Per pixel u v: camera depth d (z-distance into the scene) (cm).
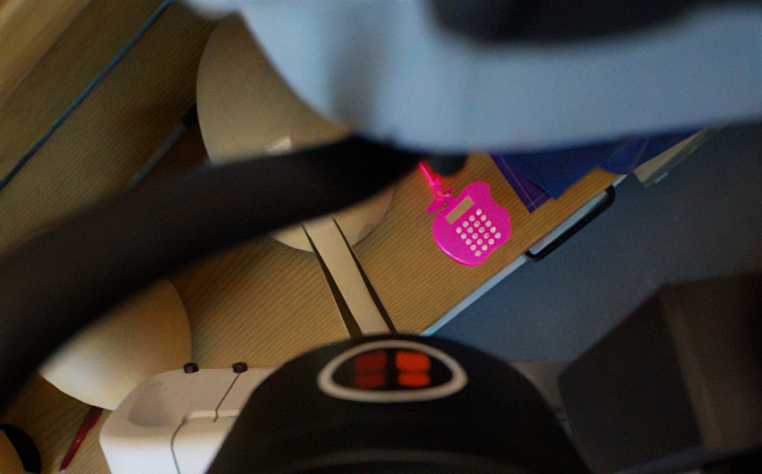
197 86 41.6
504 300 134.0
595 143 48.6
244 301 57.6
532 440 6.5
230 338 58.6
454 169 8.1
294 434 6.5
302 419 6.8
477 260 53.0
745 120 119.7
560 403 16.3
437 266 54.4
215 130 40.5
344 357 8.3
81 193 57.4
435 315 55.5
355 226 45.0
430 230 53.8
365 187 5.1
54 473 64.7
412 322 55.9
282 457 6.0
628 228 127.1
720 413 8.3
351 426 6.2
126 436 14.5
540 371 18.3
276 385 8.6
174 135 54.1
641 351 9.5
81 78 53.3
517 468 5.6
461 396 6.9
